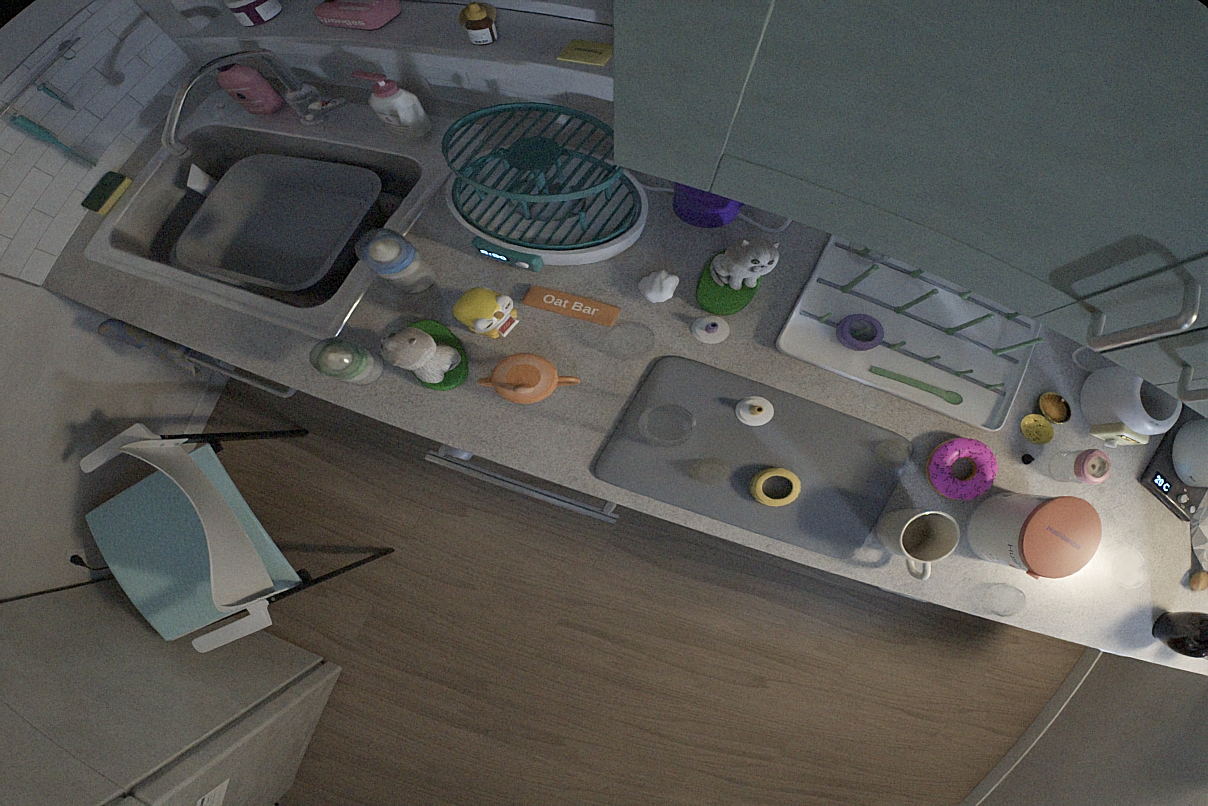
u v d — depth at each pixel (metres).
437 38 0.718
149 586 1.327
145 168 0.921
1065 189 0.243
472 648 1.775
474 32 0.676
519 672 1.771
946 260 0.379
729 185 0.391
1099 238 0.269
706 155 0.358
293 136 0.929
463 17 0.684
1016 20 0.141
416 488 1.800
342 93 0.930
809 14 0.191
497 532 1.794
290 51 0.796
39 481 1.157
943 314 0.903
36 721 0.718
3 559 1.068
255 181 1.059
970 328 0.902
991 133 0.228
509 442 0.897
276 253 1.102
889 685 1.768
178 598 1.330
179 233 1.102
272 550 1.356
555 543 1.793
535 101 0.868
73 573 1.388
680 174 0.398
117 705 0.963
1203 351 0.312
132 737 0.879
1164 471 0.875
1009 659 1.770
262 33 0.723
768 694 1.768
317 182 1.065
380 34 0.719
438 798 1.743
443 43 0.717
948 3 0.149
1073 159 0.215
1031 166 0.239
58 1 0.333
